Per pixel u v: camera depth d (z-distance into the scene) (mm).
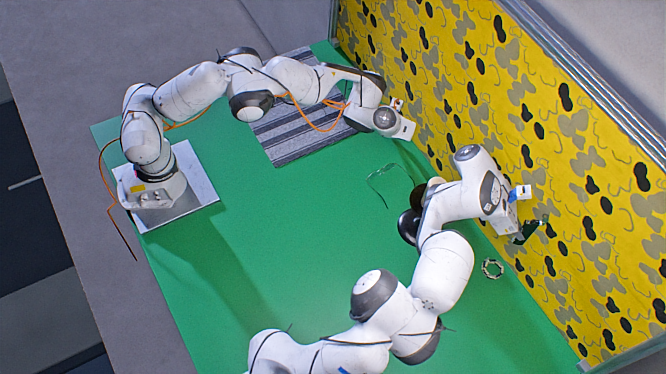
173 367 2413
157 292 2580
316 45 2255
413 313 1098
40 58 3248
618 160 1227
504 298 1753
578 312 1583
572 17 1316
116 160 1911
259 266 1750
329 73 1560
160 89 1481
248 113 1444
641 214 1232
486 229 1843
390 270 1775
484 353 1659
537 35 1247
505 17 1356
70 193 2810
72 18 3429
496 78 1481
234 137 1995
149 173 1681
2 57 3232
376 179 1947
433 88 1774
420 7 1654
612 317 1461
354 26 2078
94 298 2543
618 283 1388
